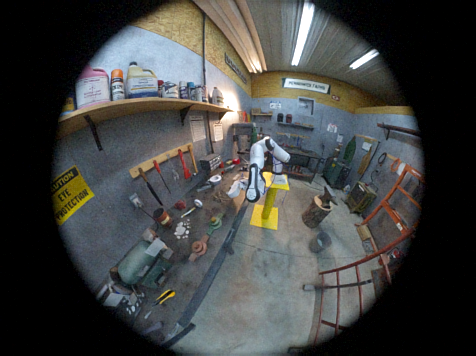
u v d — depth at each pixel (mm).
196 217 630
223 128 1331
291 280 600
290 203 1729
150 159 474
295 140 2555
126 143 302
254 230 1318
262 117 2595
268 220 1442
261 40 598
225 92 1112
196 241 431
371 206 722
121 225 279
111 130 194
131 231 340
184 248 415
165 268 266
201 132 925
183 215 624
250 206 1765
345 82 800
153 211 536
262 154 616
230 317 302
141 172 399
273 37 481
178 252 386
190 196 835
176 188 755
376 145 642
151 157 490
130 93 175
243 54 498
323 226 1124
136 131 342
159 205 591
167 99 330
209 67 651
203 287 514
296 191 2028
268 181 1066
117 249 202
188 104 515
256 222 1431
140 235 402
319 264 647
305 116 2029
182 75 455
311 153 2067
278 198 1893
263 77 1833
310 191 1966
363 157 1077
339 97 1178
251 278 712
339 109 1374
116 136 233
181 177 797
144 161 444
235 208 708
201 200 790
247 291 574
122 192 312
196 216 638
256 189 530
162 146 556
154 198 547
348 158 1628
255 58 560
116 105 123
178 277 260
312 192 1925
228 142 1581
